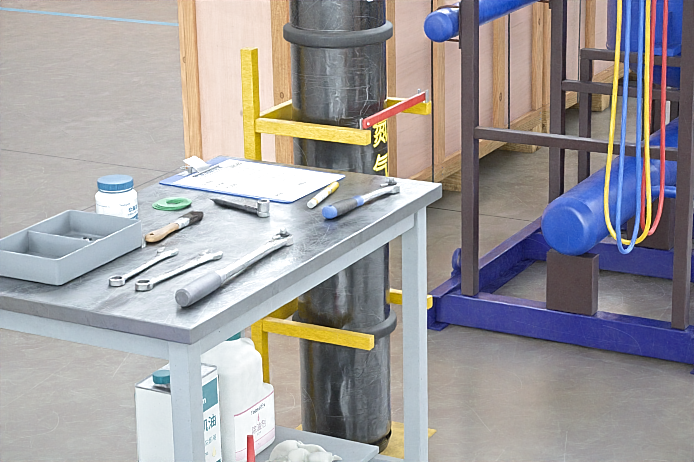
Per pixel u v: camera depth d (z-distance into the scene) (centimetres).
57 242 332.1
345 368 421.4
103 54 886.8
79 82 828.2
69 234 345.5
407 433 389.2
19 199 648.0
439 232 600.7
